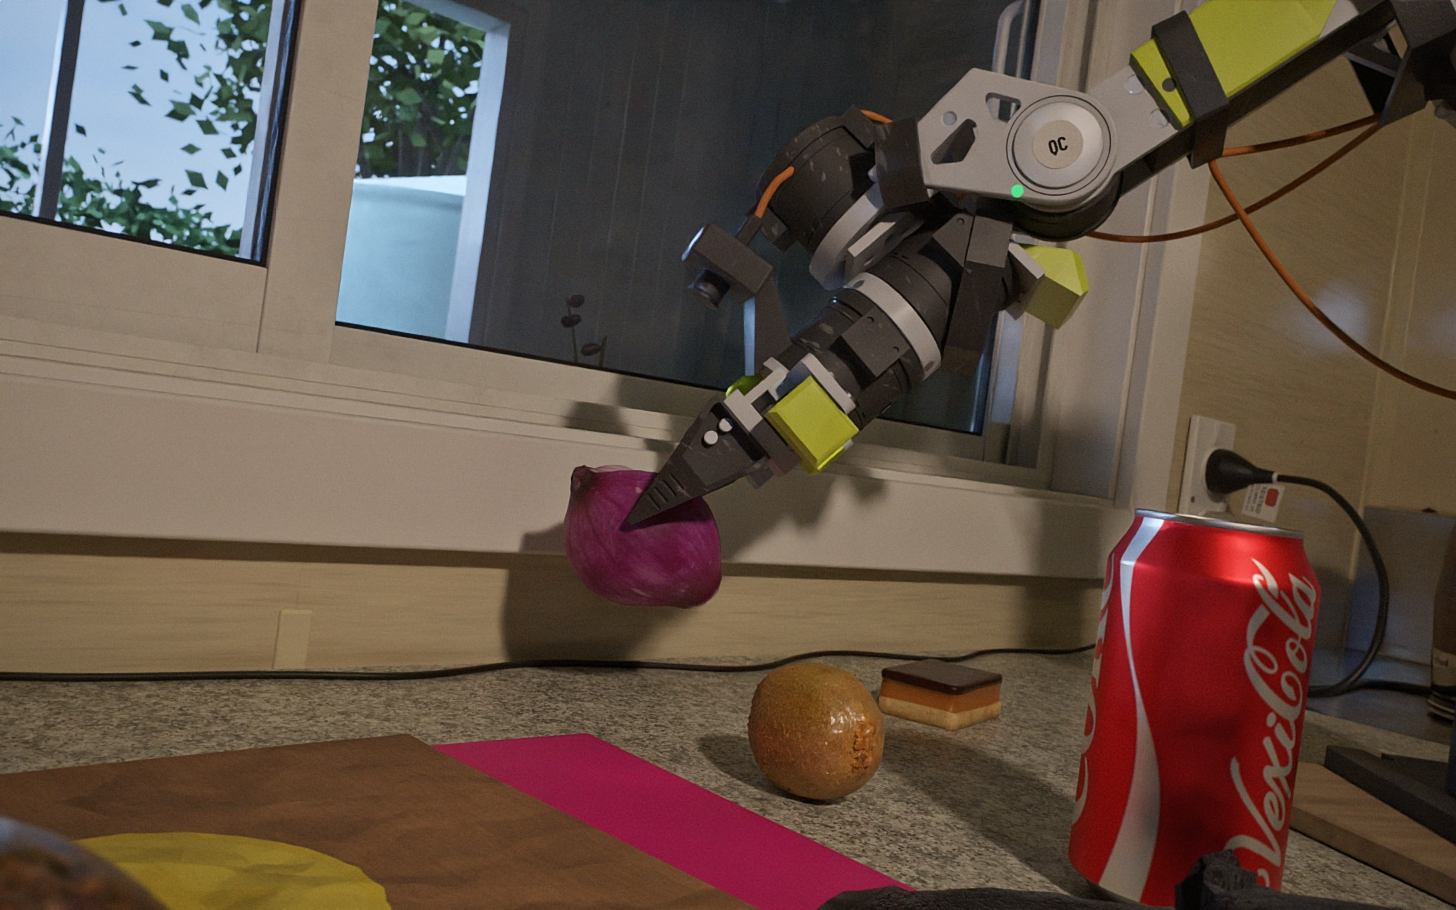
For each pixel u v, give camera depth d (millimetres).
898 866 373
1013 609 896
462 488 557
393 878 304
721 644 701
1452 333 1287
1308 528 1238
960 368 553
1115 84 506
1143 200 972
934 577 829
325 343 589
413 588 565
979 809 449
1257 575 343
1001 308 552
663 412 771
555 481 591
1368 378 1307
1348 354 1265
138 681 468
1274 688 343
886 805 438
